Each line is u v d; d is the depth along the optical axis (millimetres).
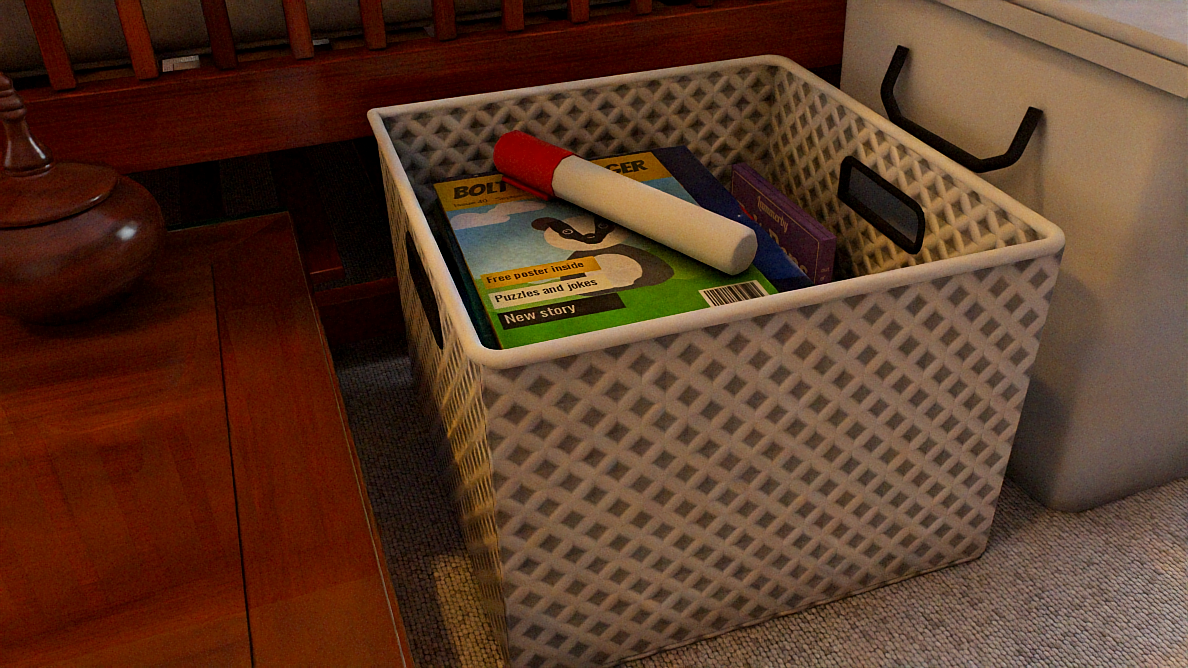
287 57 821
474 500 653
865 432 632
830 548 682
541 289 664
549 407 540
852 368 599
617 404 554
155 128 791
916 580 731
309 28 803
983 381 643
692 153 852
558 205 768
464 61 850
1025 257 591
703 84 882
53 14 735
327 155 1408
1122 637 684
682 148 862
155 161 804
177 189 1325
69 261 636
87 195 653
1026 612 704
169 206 1283
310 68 809
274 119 819
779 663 673
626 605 644
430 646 692
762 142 933
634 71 909
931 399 636
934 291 588
